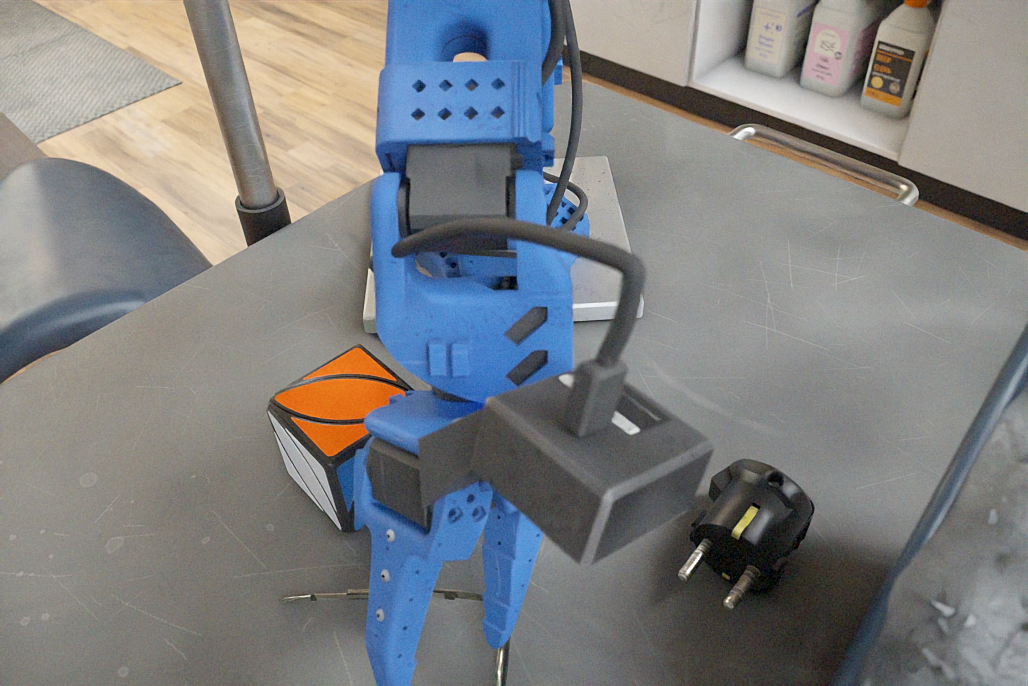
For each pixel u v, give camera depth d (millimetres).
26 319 795
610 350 188
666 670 339
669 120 662
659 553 379
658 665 340
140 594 371
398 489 269
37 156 1564
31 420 450
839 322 486
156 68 2509
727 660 341
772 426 430
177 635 356
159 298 522
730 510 351
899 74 1864
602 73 2348
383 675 277
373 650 276
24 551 389
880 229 549
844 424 430
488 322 260
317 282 528
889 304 496
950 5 1564
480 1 279
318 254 549
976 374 452
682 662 341
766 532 343
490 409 202
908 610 188
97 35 2717
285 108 2301
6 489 416
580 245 189
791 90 2040
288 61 2519
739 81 2082
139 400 459
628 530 195
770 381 453
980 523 182
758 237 547
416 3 280
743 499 353
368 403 375
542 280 259
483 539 387
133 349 489
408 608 271
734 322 489
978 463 191
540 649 347
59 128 2252
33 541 393
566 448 191
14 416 453
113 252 891
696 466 205
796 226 555
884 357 464
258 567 380
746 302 501
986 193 1704
